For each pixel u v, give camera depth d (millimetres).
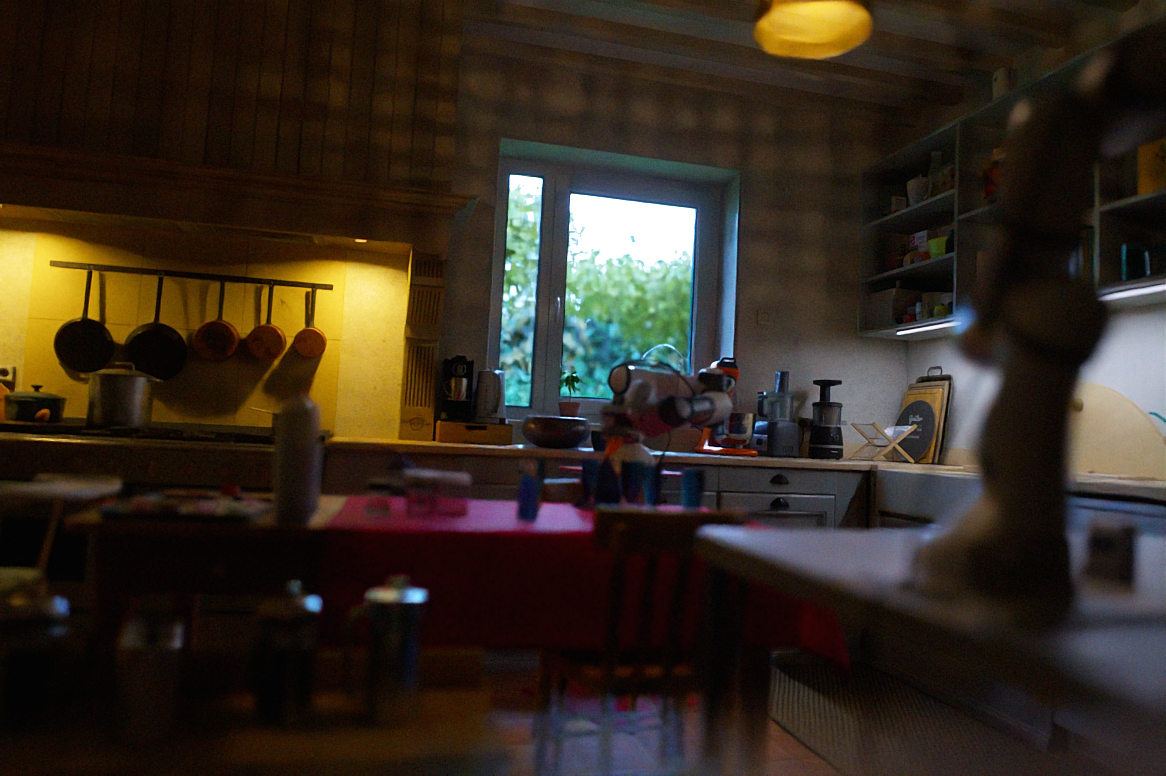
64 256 3477
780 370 4327
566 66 4044
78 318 3441
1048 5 3375
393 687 1383
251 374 3648
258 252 3678
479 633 1758
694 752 2522
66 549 2910
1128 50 956
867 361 4462
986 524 973
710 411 2689
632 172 4440
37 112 2962
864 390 4449
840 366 4418
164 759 1188
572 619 1802
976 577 950
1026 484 981
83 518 1623
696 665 1815
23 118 2949
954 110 4252
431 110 3330
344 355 3772
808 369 4369
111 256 3524
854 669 3527
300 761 1225
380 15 3294
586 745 2538
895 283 4179
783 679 3332
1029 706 2736
